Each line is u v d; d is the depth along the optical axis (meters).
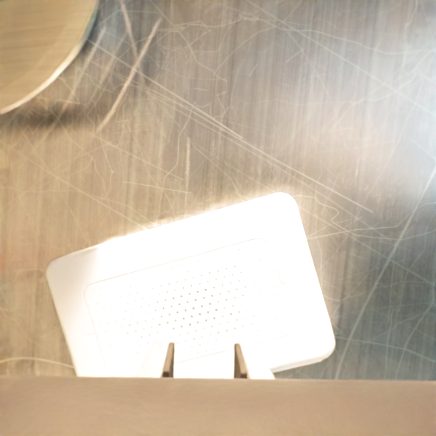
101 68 0.284
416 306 0.274
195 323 0.261
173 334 0.263
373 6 0.264
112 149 0.287
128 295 0.265
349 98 0.269
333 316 0.280
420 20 0.262
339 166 0.273
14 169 0.295
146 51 0.280
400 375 0.278
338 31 0.267
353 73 0.268
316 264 0.278
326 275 0.278
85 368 0.271
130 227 0.290
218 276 0.258
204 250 0.257
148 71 0.281
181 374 0.264
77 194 0.292
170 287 0.261
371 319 0.277
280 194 0.264
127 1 0.279
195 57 0.277
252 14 0.272
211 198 0.283
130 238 0.263
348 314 0.278
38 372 0.304
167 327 0.263
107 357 0.269
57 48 0.234
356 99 0.269
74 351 0.271
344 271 0.277
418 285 0.273
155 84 0.281
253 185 0.279
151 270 0.262
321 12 0.267
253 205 0.253
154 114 0.283
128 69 0.282
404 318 0.275
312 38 0.269
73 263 0.267
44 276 0.298
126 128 0.285
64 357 0.301
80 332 0.269
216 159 0.280
